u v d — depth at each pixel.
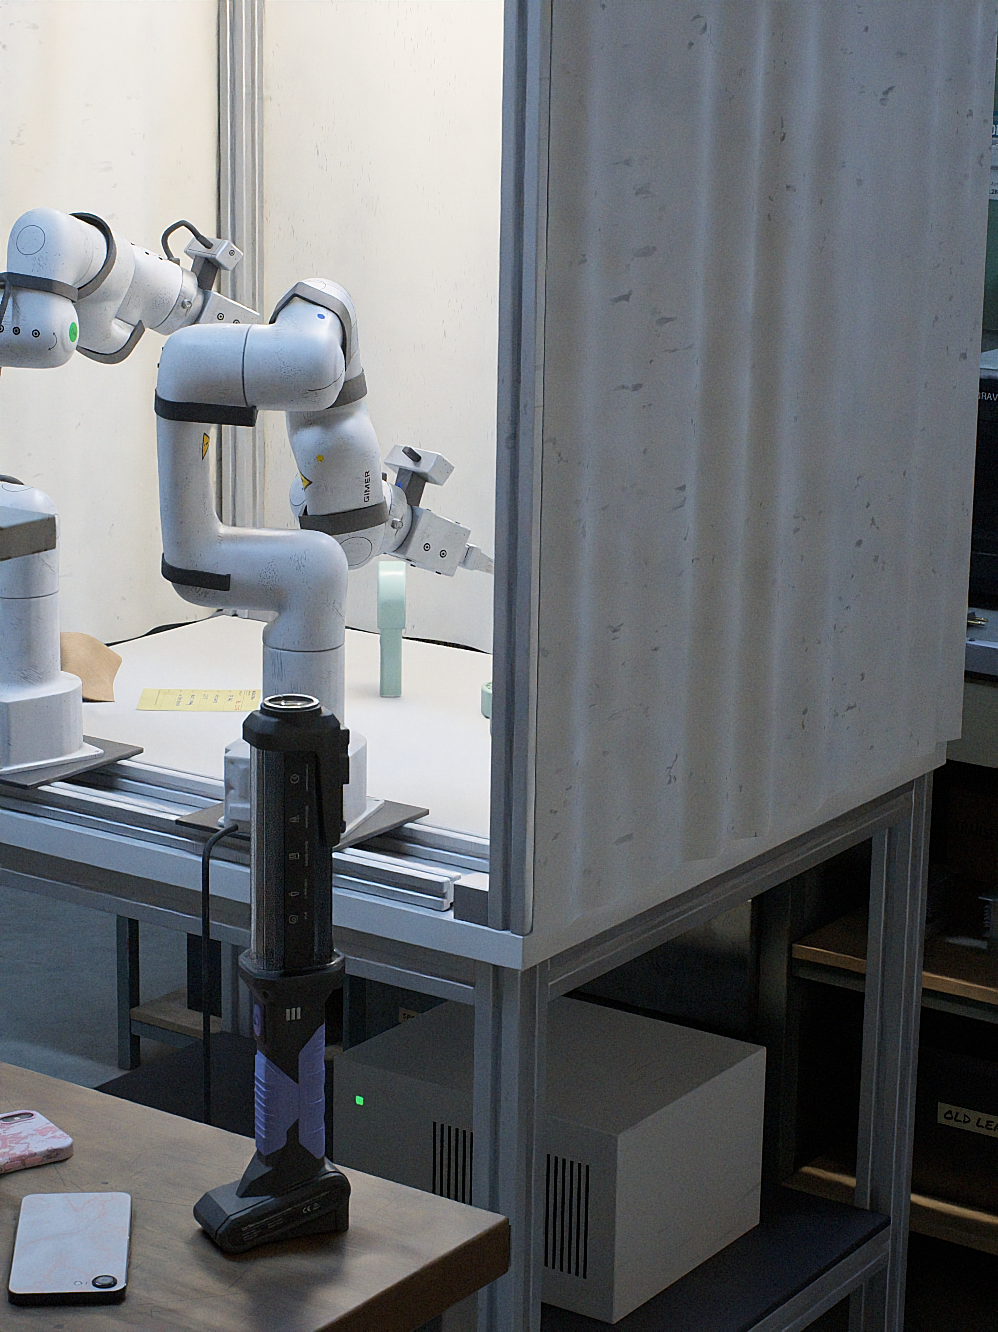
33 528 1.491
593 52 2.536
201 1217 1.886
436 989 2.768
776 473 2.914
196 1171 1.992
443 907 2.749
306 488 2.902
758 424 2.890
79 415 3.641
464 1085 3.271
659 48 2.630
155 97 3.679
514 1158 2.754
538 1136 2.781
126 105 3.624
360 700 3.495
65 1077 4.479
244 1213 1.866
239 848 2.883
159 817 2.927
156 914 2.952
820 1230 3.439
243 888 2.866
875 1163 3.494
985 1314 3.763
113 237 3.133
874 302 3.052
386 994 4.027
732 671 2.910
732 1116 3.355
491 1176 2.781
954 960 3.615
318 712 1.820
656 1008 3.774
